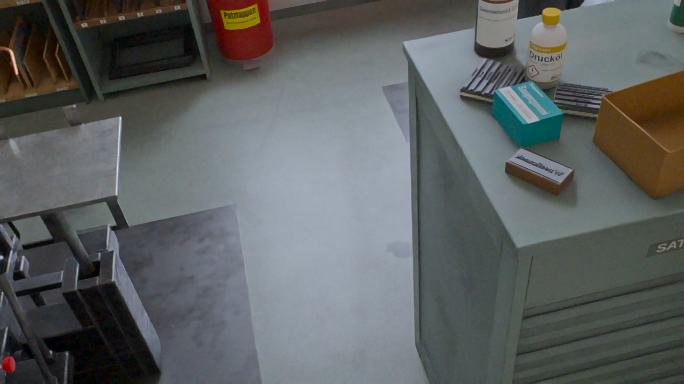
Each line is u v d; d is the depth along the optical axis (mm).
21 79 3074
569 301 1115
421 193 1512
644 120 1072
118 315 1836
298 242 2409
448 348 1582
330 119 2922
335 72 3186
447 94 1190
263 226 2484
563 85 1141
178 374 2051
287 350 2082
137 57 3323
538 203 976
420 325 1900
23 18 3257
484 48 1250
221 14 3118
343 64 3230
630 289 1130
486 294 1161
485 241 1100
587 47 1256
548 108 1054
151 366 2020
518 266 959
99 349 1915
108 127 1628
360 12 3583
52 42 3185
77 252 1710
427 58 1280
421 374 1978
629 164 986
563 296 1102
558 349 1198
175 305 2247
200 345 2121
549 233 932
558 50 1116
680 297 1174
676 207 945
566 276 1001
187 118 3027
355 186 2595
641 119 1068
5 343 1797
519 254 927
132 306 1876
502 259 1018
